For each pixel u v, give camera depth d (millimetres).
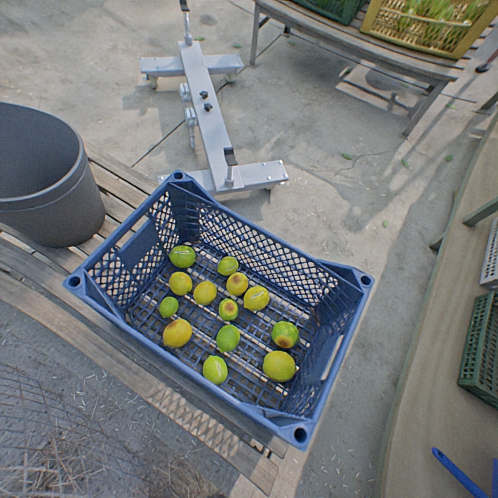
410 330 1257
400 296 1328
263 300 811
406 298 1326
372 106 1956
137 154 1562
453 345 1018
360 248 1426
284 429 478
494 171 1436
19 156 862
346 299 680
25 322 1123
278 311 864
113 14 2091
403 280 1367
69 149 860
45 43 1859
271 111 1831
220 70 1758
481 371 990
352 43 1619
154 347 557
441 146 1832
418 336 1030
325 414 1075
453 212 1353
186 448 987
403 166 1720
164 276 896
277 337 773
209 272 900
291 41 2214
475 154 1548
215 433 719
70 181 715
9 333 1105
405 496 822
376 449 1043
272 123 1781
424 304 1122
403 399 921
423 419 903
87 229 883
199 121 1438
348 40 1626
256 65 2035
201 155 1604
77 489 934
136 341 799
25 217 719
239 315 860
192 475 959
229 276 914
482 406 943
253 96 1882
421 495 829
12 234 909
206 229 861
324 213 1504
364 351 1196
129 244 675
